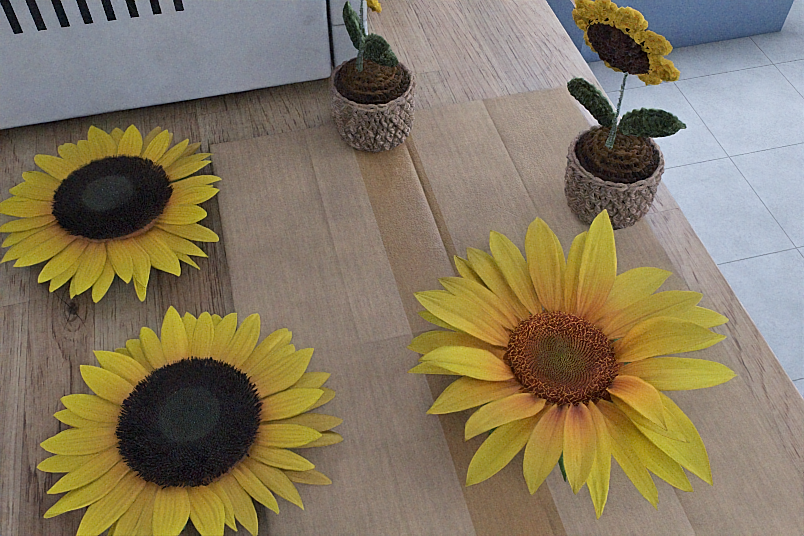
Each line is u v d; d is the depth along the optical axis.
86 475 0.420
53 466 0.428
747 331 0.515
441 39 0.711
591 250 0.484
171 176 0.563
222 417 0.434
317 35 0.620
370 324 0.512
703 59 2.173
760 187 1.868
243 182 0.592
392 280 0.534
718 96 2.075
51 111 0.612
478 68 0.685
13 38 0.559
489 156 0.610
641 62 0.462
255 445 0.434
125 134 0.585
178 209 0.540
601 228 0.493
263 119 0.643
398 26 0.723
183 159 0.576
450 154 0.611
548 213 0.573
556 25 0.725
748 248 1.750
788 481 0.446
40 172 0.565
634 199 0.535
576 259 0.492
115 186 0.546
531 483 0.395
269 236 0.558
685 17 2.124
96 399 0.450
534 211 0.574
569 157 0.541
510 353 0.448
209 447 0.423
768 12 2.187
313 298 0.525
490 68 0.685
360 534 0.426
